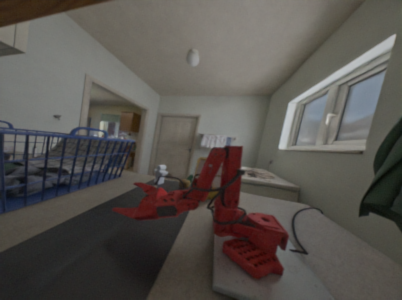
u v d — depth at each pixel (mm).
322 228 273
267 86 1649
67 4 105
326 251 207
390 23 535
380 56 621
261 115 1944
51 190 314
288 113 1294
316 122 1008
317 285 143
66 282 126
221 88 1837
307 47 997
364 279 164
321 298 130
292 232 248
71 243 172
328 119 860
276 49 1047
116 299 118
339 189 609
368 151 522
